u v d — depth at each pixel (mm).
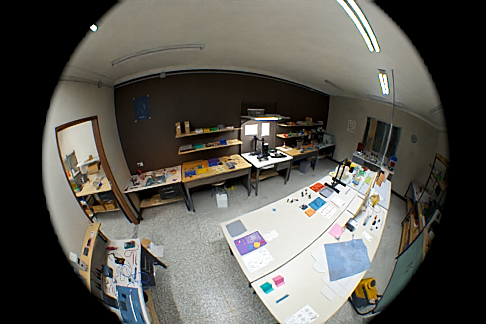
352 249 661
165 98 1725
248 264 736
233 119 2495
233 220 1161
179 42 829
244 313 627
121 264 439
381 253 778
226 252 1453
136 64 927
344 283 401
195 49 1013
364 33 252
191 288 869
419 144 926
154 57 972
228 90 2198
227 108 2343
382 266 547
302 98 3129
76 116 345
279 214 1224
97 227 450
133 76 1216
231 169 2193
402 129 1493
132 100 1412
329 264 616
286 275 623
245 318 558
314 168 3606
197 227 1829
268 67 2015
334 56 973
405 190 1489
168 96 1737
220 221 1993
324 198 1417
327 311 236
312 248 805
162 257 1184
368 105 2450
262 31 791
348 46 612
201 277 1049
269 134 3071
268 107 2755
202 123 2236
